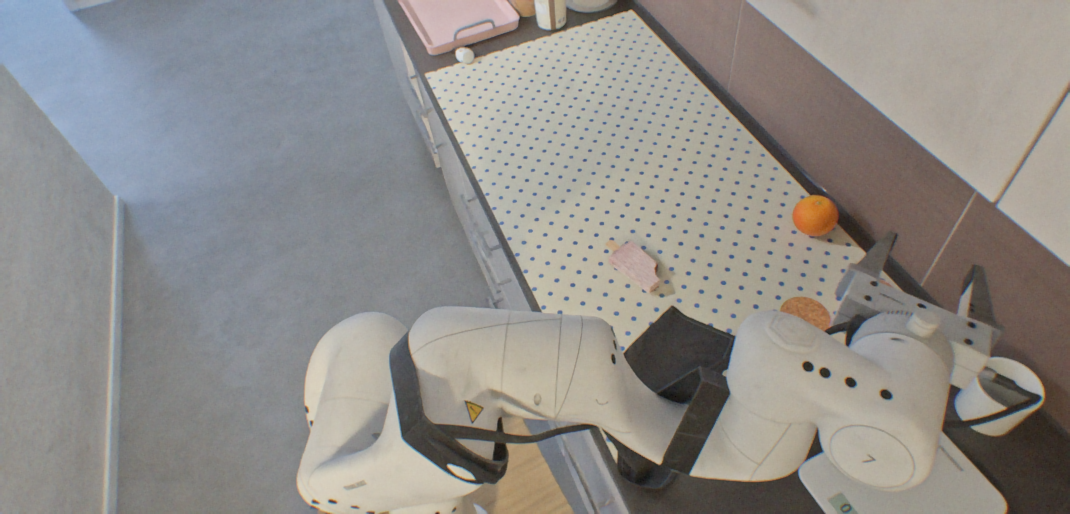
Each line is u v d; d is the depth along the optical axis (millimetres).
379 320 617
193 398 2133
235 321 2313
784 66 1300
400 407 484
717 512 949
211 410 2099
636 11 1786
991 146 511
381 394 574
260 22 3573
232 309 2348
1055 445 968
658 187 1362
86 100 3246
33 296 1920
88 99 3250
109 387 2135
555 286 1225
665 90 1559
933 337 533
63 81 3369
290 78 3219
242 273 2451
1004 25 468
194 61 3385
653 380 1073
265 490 1917
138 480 1973
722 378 540
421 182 2676
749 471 539
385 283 2361
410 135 2869
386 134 2887
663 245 1264
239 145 2927
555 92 1592
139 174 2860
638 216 1316
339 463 514
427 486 483
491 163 1453
